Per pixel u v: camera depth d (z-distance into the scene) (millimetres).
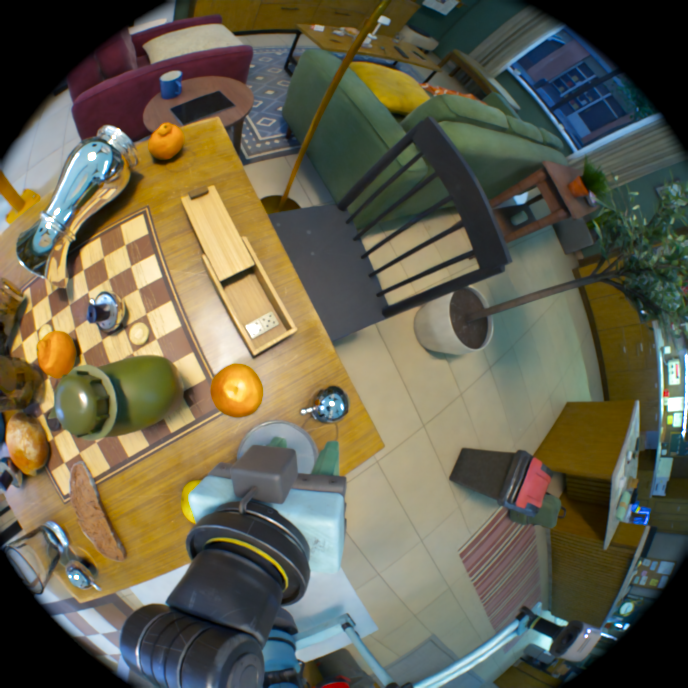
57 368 248
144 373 214
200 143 399
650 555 1494
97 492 285
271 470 145
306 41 1422
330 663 908
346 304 799
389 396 1342
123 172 275
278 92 1265
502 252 477
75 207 236
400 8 1187
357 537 1209
